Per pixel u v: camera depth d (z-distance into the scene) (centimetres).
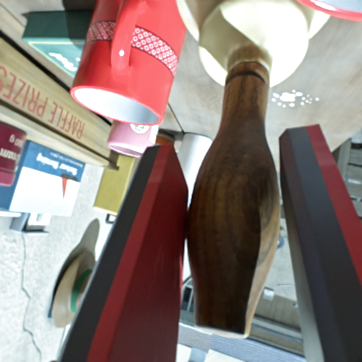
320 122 41.3
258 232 7.2
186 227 8.3
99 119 63.6
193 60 33.4
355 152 241.6
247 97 10.0
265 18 10.9
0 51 37.4
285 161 6.4
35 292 109.3
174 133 66.0
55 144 55.3
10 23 35.5
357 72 28.2
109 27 22.7
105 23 22.9
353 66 27.5
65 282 121.7
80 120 56.9
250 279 6.9
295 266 6.0
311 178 5.6
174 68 25.6
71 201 74.7
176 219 7.6
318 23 15.2
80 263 129.9
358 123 38.8
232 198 7.5
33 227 92.3
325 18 15.1
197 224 7.6
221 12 11.2
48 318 121.7
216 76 13.5
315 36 24.8
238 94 10.1
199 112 49.1
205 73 35.6
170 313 6.5
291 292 762.6
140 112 29.5
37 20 31.2
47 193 65.7
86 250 140.0
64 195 71.5
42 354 123.5
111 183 105.9
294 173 5.9
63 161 68.5
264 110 10.1
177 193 7.9
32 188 61.2
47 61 44.0
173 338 6.5
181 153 61.7
